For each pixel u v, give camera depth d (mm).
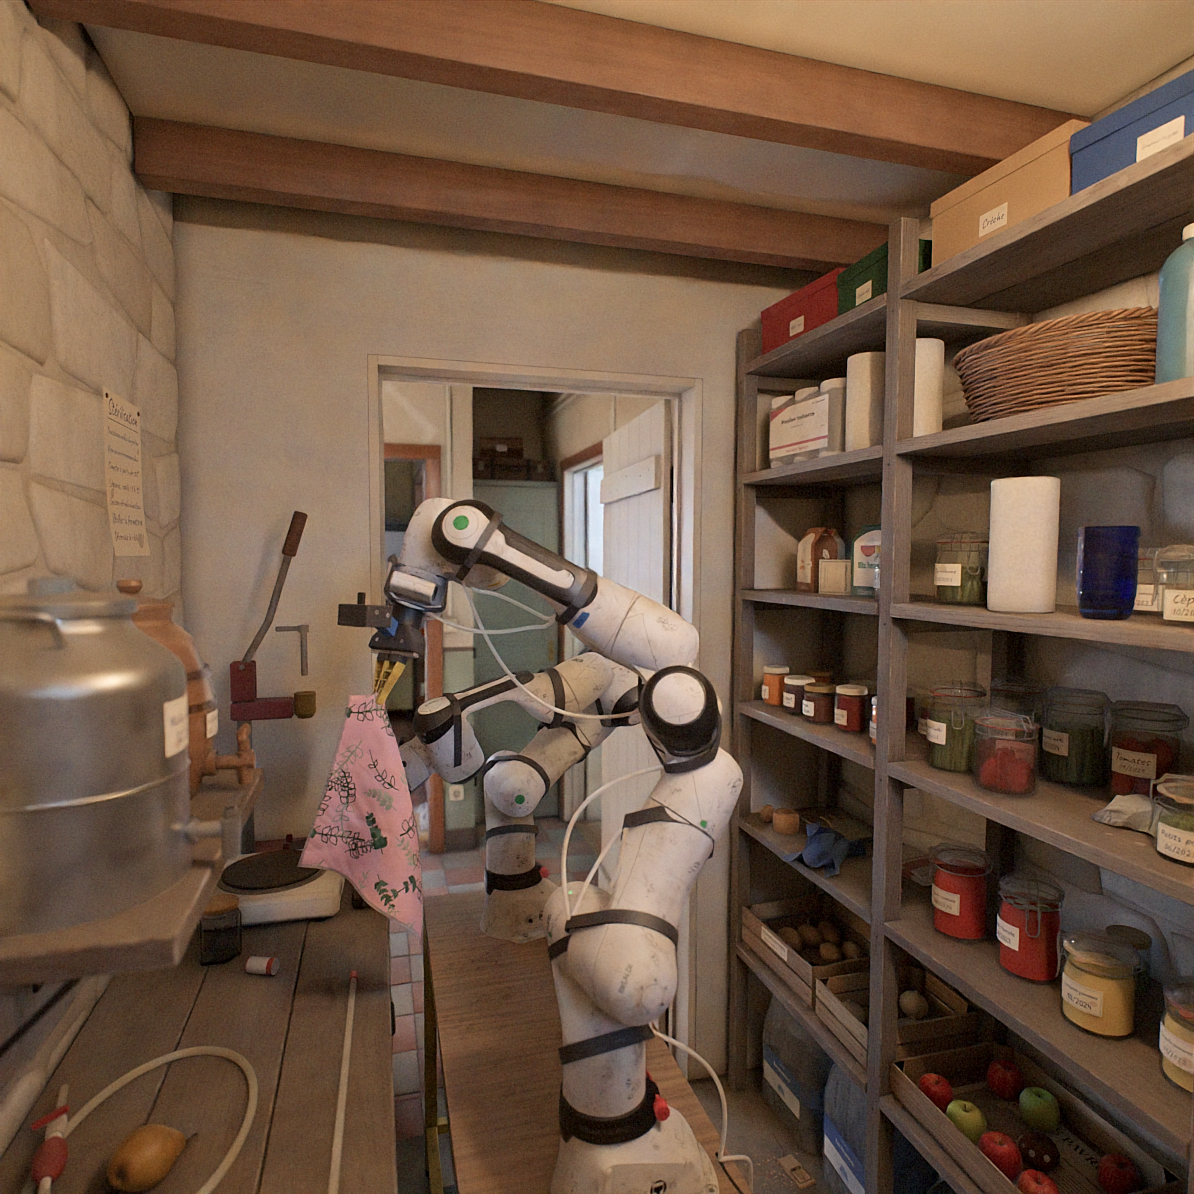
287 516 1898
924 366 1596
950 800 1382
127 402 1403
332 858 1158
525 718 4544
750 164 1651
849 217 1907
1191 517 1299
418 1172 1956
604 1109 977
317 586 1927
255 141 1531
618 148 1588
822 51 1280
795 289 2251
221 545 1860
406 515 7596
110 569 1318
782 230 1864
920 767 1517
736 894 2222
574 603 1090
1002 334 1296
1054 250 1261
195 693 957
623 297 2107
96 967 622
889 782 1558
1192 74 1006
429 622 3960
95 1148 914
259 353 1860
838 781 2321
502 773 1676
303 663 1780
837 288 1782
